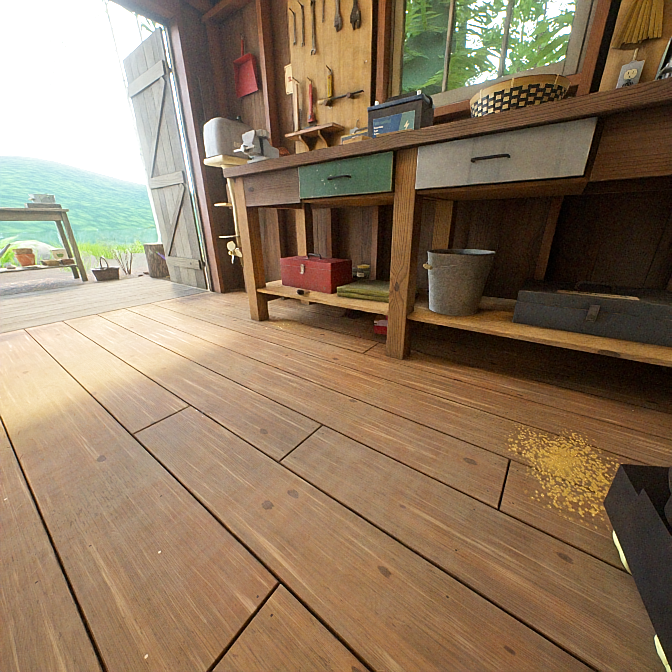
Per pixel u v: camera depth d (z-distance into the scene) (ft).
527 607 1.578
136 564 1.810
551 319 3.538
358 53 5.302
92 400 3.533
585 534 1.937
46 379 4.042
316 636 1.481
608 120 2.470
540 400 3.381
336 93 5.764
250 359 4.536
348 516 2.083
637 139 2.407
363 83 5.405
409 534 1.956
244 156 6.719
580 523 2.008
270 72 6.734
